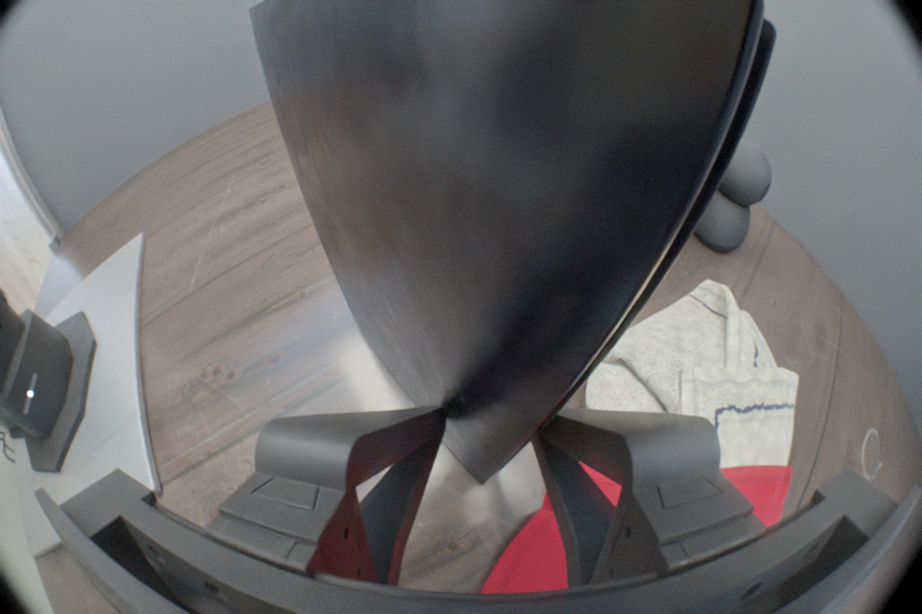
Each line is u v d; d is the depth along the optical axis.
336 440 0.051
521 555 0.141
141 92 0.370
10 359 0.099
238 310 0.252
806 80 0.181
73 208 0.375
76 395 0.166
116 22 0.218
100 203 0.422
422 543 0.155
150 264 0.292
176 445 0.177
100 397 0.178
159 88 0.396
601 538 0.061
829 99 0.163
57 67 0.162
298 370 0.220
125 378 0.193
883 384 0.154
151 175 0.444
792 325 0.229
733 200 0.248
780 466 0.113
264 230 0.312
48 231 0.324
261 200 0.346
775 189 0.314
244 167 0.402
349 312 0.250
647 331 0.191
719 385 0.150
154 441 0.175
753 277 0.268
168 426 0.185
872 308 0.199
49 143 0.245
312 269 0.277
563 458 0.091
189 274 0.279
